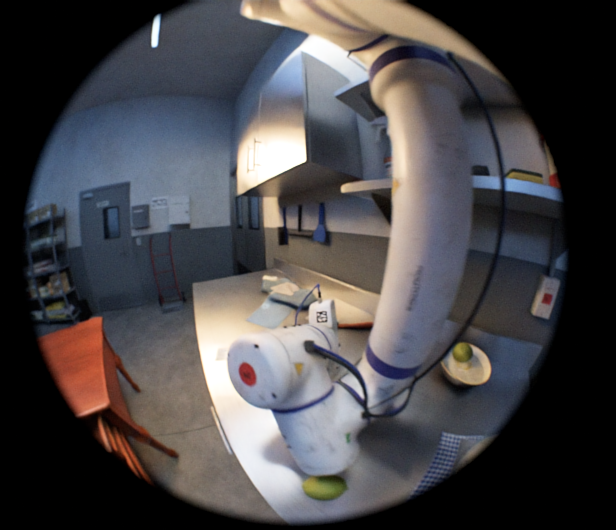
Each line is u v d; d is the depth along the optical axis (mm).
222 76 1505
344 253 793
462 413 109
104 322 1220
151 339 1311
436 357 325
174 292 2348
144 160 1658
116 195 1480
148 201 1875
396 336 146
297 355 161
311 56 366
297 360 155
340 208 774
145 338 1290
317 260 971
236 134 2165
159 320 1716
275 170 608
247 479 256
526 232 136
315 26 54
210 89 1756
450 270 106
